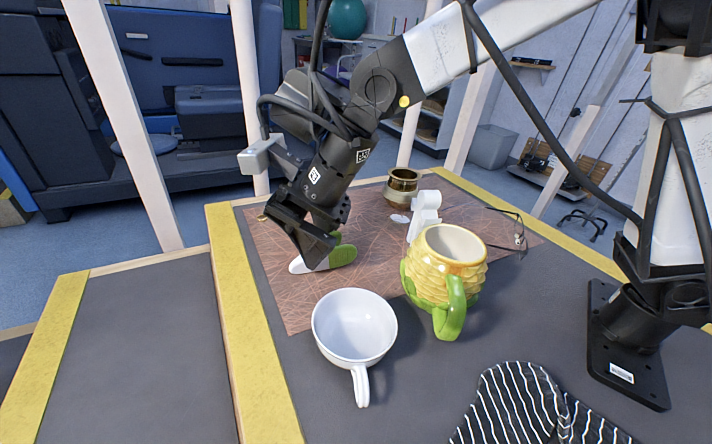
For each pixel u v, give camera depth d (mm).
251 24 465
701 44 193
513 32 223
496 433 265
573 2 205
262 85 1681
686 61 210
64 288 510
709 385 326
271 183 1993
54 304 481
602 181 1927
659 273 286
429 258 335
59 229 1438
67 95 1233
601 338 358
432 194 440
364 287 417
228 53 2070
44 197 1364
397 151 2689
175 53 1941
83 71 1321
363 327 354
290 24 4785
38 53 1117
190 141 2021
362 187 687
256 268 438
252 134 560
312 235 348
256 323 358
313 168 340
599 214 1904
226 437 342
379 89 258
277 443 257
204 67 2053
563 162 251
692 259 270
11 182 1281
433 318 347
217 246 476
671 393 316
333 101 288
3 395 454
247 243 486
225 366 412
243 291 399
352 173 335
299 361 320
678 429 286
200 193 1819
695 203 208
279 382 301
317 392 294
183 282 538
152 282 534
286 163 351
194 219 1579
